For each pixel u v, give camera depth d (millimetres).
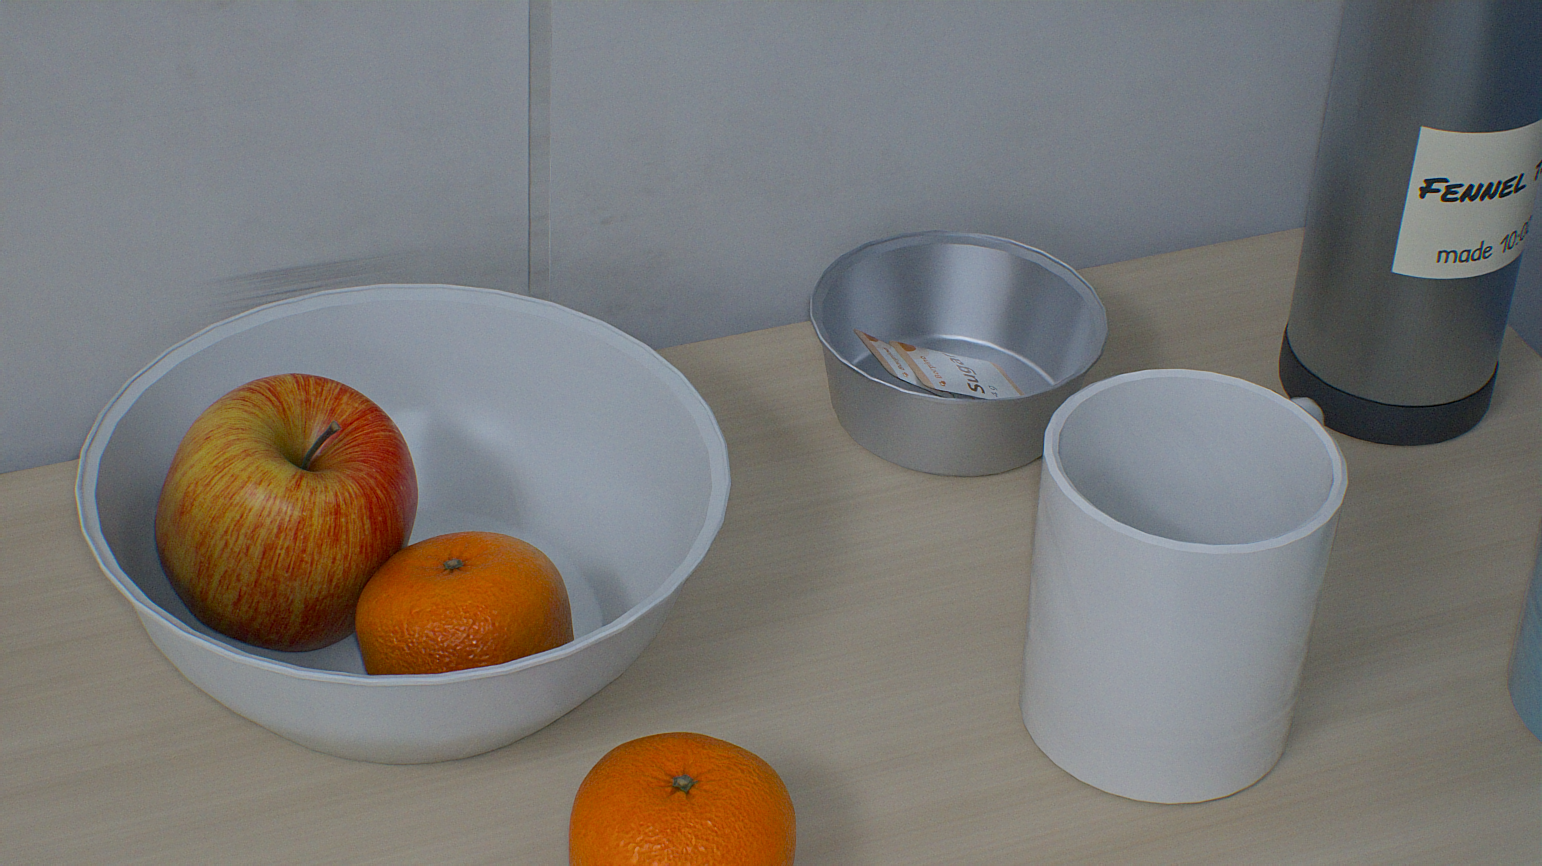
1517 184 988
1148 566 845
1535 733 928
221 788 884
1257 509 918
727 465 910
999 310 1069
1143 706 875
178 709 909
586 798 829
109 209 989
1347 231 1007
